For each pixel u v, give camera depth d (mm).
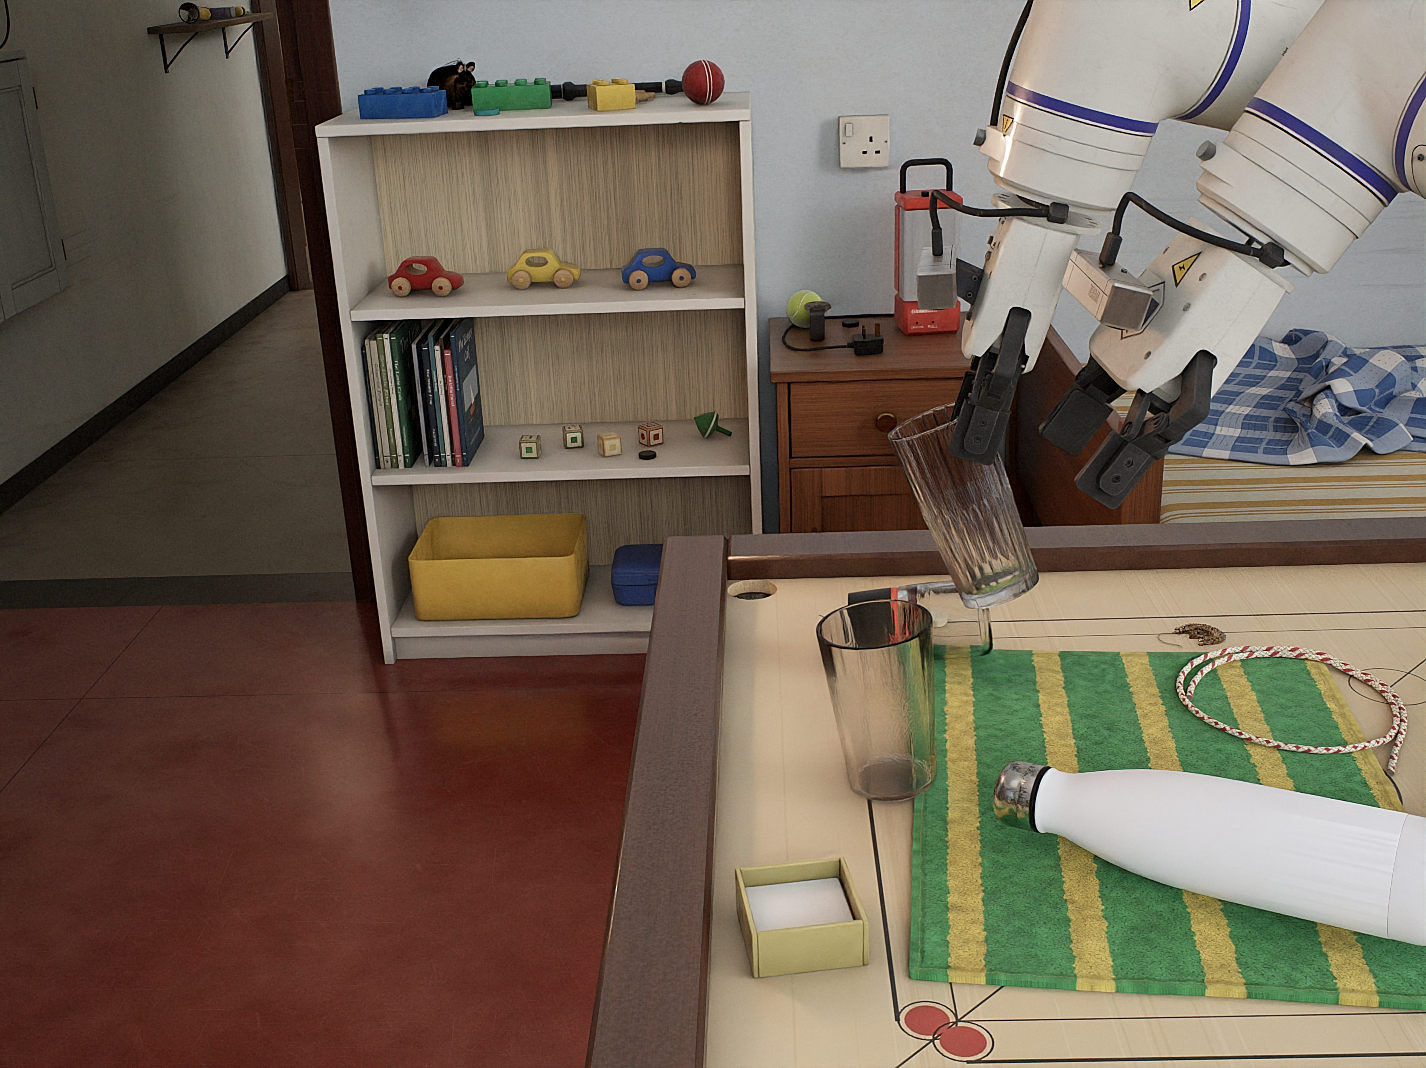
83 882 2143
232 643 2869
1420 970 832
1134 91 937
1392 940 857
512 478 2624
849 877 892
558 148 2688
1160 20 920
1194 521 2002
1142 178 2691
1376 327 2776
